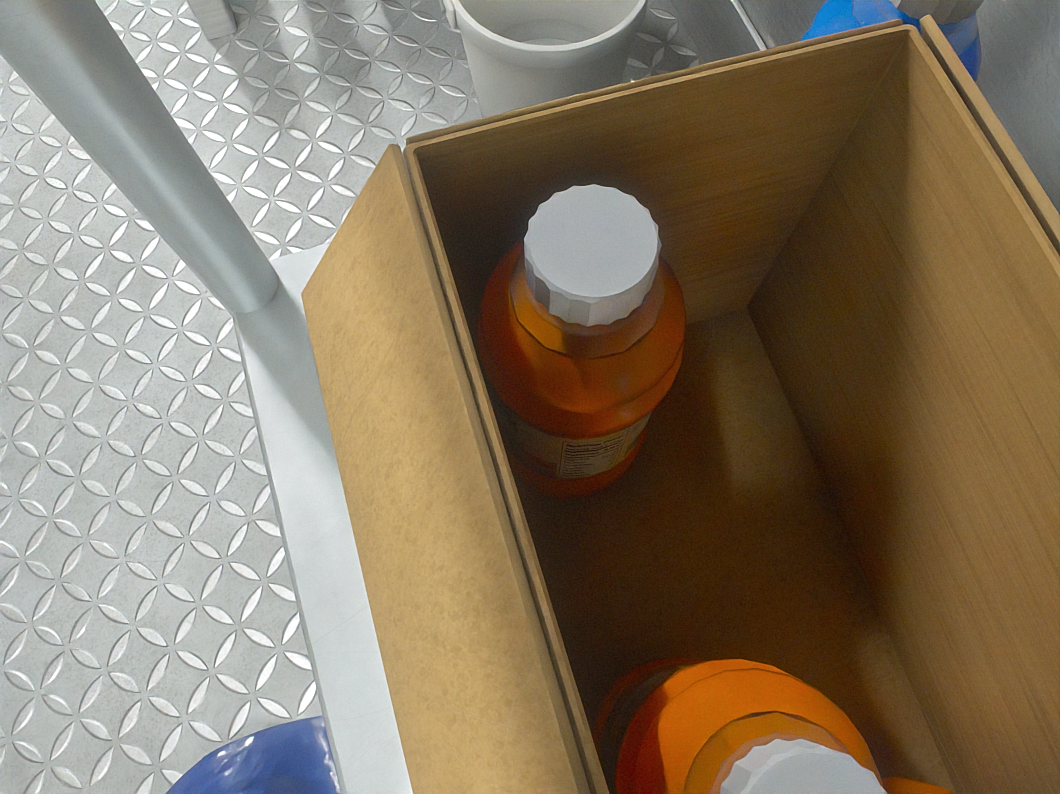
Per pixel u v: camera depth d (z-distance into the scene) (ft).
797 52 0.806
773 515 1.346
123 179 1.083
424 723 0.740
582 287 0.728
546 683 0.580
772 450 1.387
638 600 1.298
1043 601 0.864
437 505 0.702
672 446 1.392
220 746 1.953
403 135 2.620
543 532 1.339
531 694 0.594
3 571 2.113
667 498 1.358
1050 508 0.813
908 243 0.931
